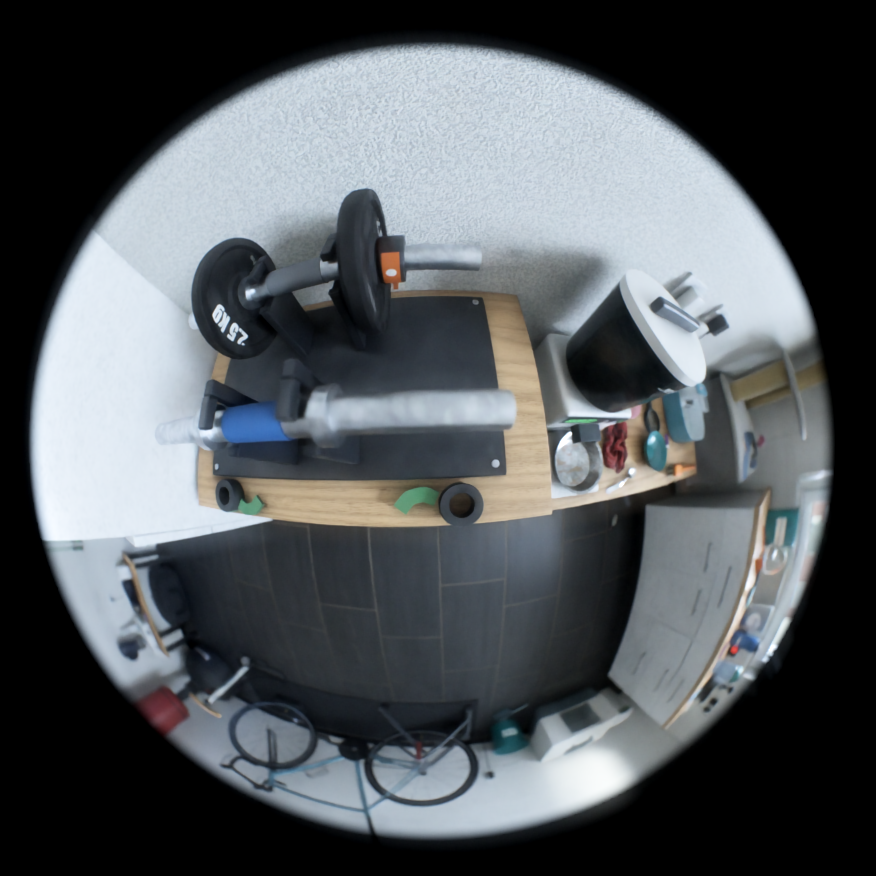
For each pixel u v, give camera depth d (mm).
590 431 394
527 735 559
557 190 122
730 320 156
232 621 779
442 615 861
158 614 483
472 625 851
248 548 883
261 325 213
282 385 120
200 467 269
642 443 493
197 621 730
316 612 842
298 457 265
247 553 877
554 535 927
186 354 243
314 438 132
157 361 175
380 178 125
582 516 942
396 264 160
